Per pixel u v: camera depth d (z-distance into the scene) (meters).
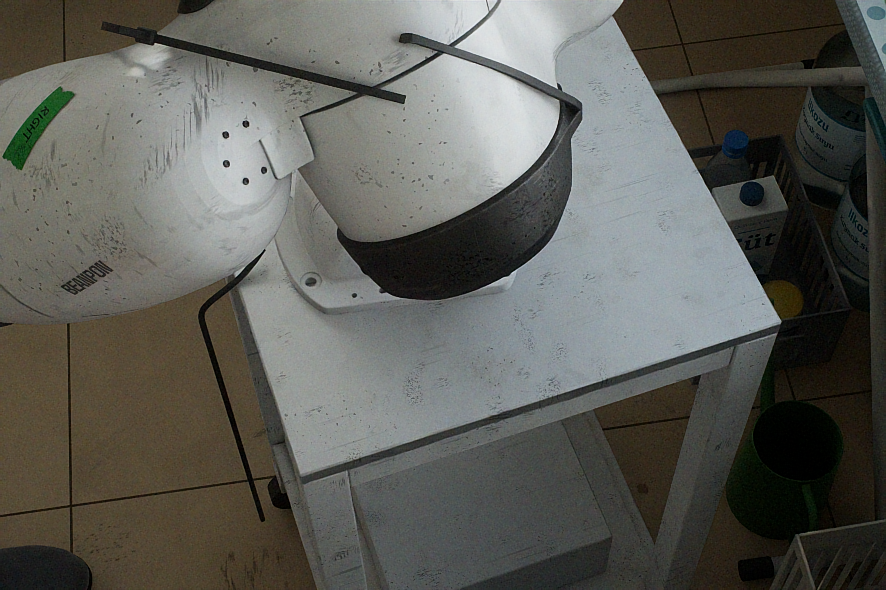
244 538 1.903
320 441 1.062
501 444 1.614
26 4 2.415
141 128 0.540
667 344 1.101
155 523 1.917
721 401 1.195
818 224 2.153
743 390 1.191
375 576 1.641
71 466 1.963
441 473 1.596
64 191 0.552
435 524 1.565
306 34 0.550
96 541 1.905
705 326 1.109
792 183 2.052
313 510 1.102
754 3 2.389
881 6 1.202
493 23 0.576
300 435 1.065
